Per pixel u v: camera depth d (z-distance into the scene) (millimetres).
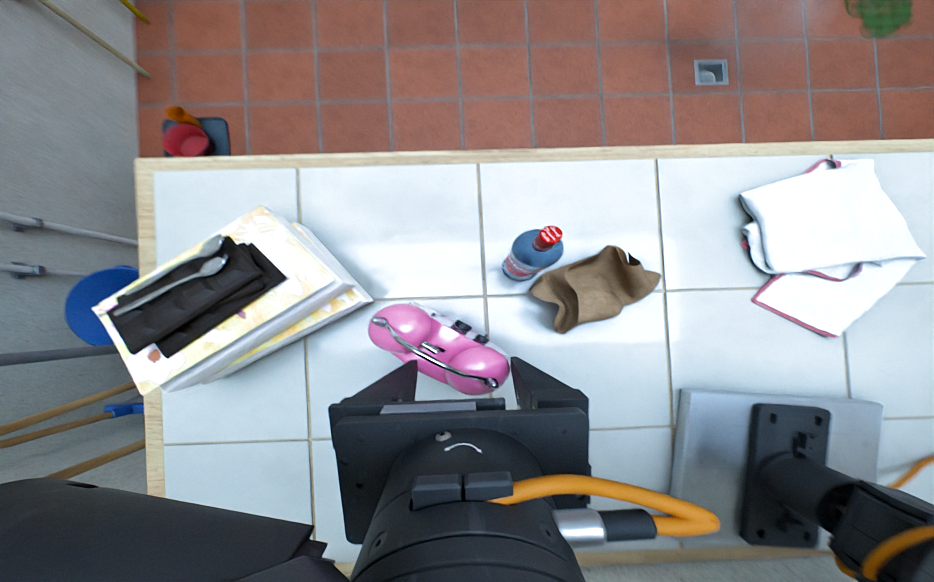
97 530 52
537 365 352
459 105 1124
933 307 358
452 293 352
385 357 350
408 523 81
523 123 1125
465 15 1130
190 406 346
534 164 355
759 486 321
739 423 335
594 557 351
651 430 352
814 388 355
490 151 357
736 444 335
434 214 353
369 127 1119
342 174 353
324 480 347
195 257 258
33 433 688
